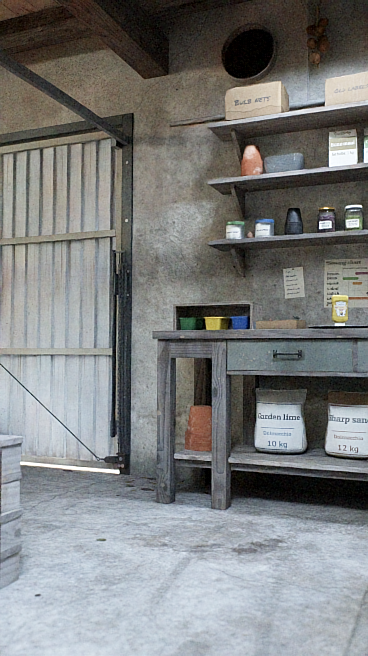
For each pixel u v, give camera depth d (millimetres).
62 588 1894
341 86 3042
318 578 1989
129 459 3670
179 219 3611
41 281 4050
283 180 3210
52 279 4001
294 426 2955
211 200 3538
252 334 2805
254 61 3467
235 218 3478
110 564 2111
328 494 3184
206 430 3100
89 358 3889
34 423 4005
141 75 3682
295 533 2488
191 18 3630
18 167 4160
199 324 3116
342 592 1873
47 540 2378
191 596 1836
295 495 3158
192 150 3596
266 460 2822
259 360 2817
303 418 2987
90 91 3882
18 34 3782
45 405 4003
